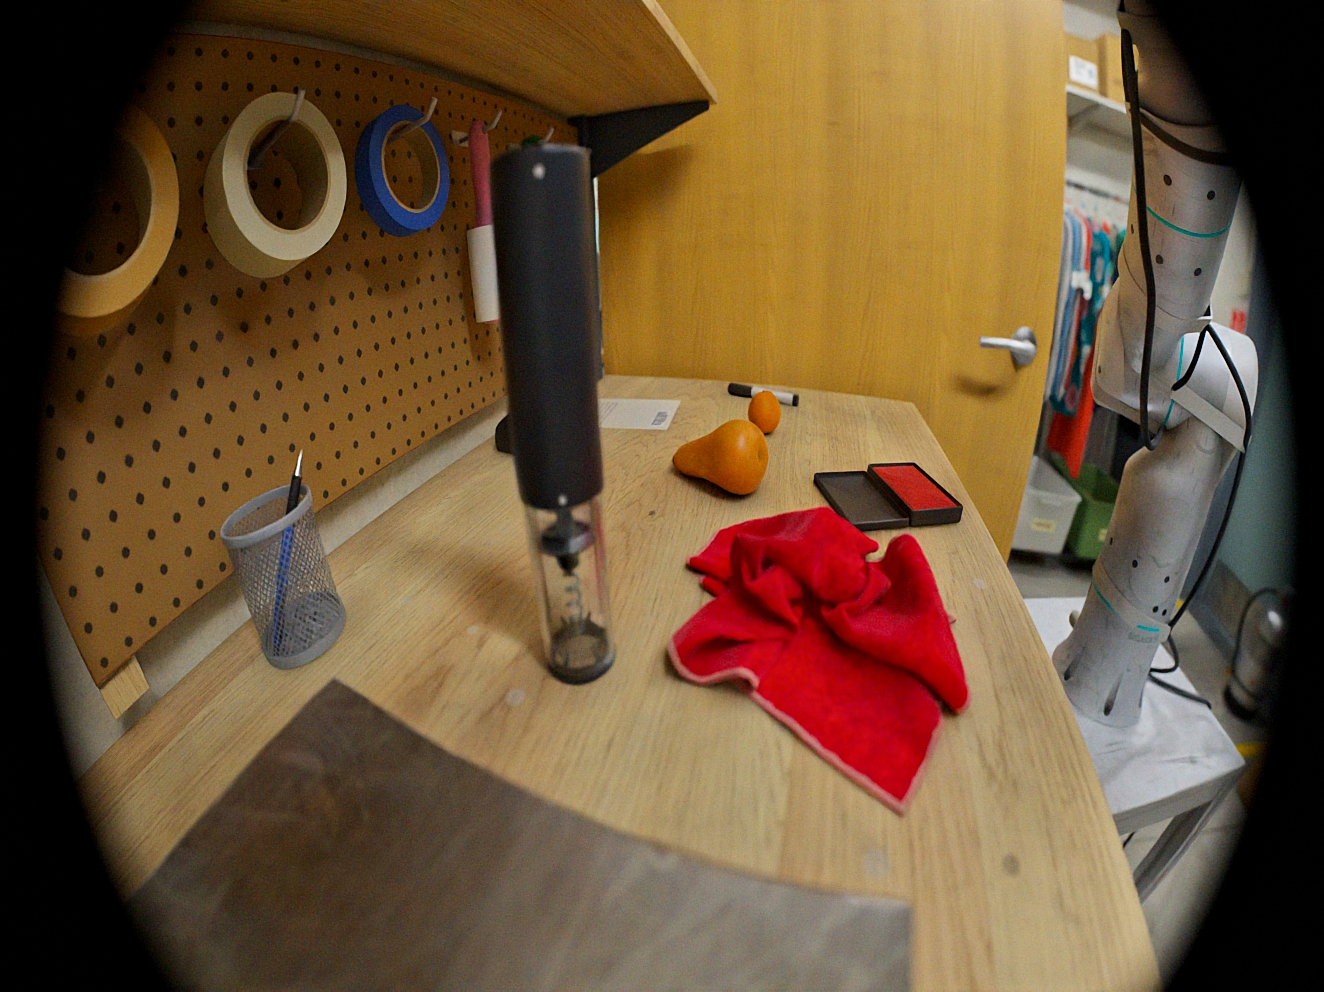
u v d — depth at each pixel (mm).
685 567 397
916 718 238
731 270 890
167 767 184
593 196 835
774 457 591
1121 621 387
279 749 167
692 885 139
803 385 921
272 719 240
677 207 878
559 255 201
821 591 318
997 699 251
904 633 268
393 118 333
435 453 585
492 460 612
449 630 331
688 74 581
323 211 275
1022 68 540
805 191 785
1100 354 366
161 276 197
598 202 926
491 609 353
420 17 321
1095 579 434
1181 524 313
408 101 399
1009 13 507
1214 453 271
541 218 192
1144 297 273
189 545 248
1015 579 1838
